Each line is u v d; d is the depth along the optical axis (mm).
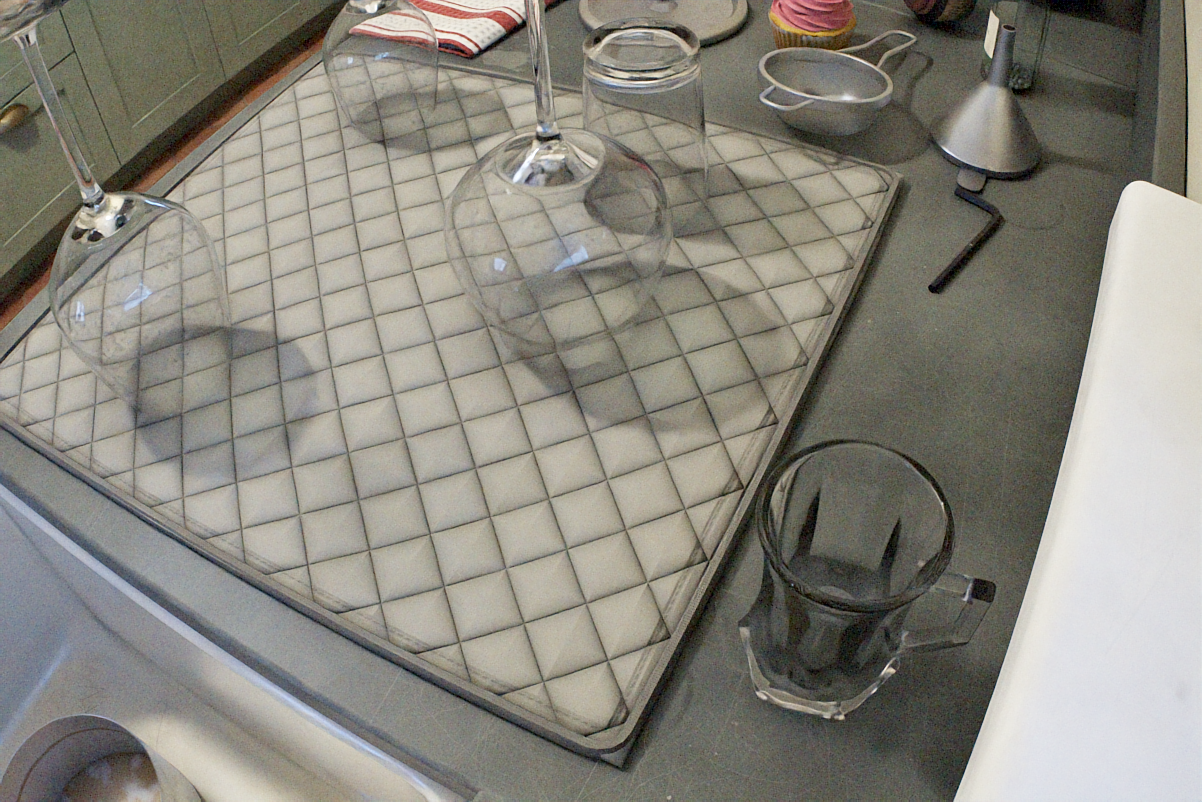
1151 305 213
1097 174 580
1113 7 746
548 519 427
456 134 616
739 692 378
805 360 477
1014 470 437
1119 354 204
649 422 458
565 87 640
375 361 491
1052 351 482
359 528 428
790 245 531
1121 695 153
